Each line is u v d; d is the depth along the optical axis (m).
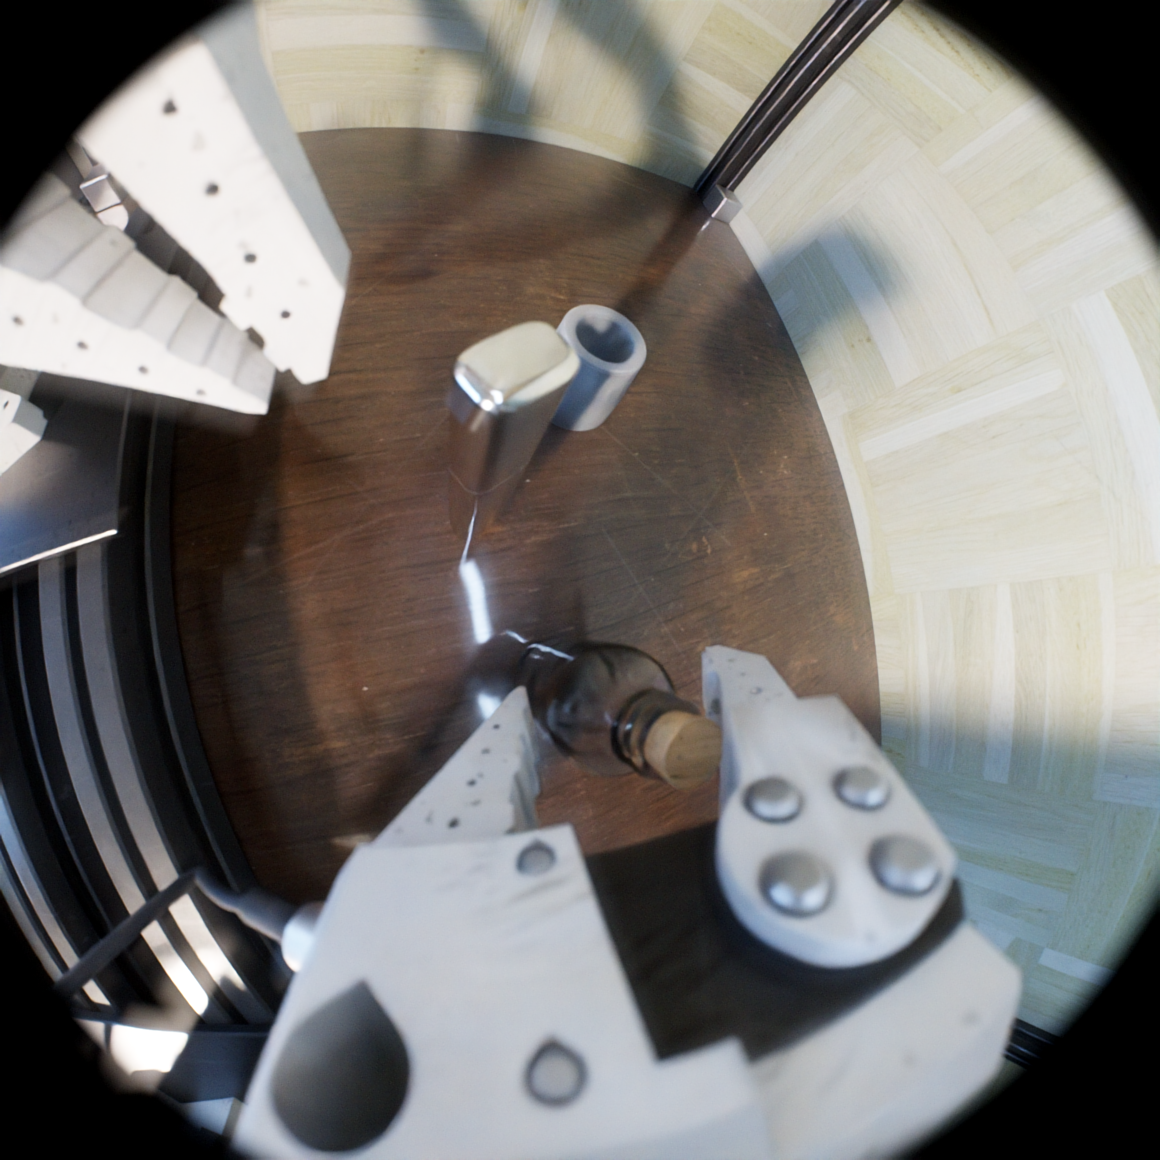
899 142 0.106
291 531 0.125
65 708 0.052
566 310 0.184
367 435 0.140
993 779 0.154
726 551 0.201
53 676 0.051
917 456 0.198
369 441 0.140
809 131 0.155
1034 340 0.100
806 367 0.265
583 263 0.194
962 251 0.115
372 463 0.140
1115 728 0.078
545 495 0.166
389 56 0.097
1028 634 0.139
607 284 0.198
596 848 0.153
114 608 0.068
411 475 0.145
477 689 0.145
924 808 0.207
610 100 0.168
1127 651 0.076
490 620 0.151
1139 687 0.067
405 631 0.138
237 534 0.116
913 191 0.121
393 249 0.150
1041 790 0.118
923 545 0.207
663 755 0.061
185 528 0.106
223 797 0.099
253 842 0.100
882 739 0.252
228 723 0.105
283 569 0.122
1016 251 0.085
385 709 0.131
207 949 0.056
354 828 0.118
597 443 0.179
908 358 0.182
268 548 0.120
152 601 0.088
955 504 0.179
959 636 0.187
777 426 0.236
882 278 0.174
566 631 0.162
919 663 0.219
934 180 0.104
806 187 0.188
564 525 0.167
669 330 0.210
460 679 0.143
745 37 0.099
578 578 0.167
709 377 0.217
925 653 0.214
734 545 0.203
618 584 0.173
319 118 0.124
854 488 0.255
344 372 0.138
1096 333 0.064
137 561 0.085
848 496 0.262
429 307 0.155
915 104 0.078
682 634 0.183
